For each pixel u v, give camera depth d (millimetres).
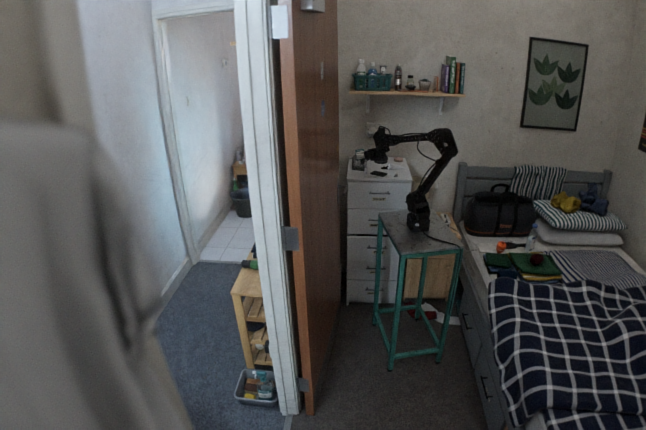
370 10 2240
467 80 2376
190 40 2989
